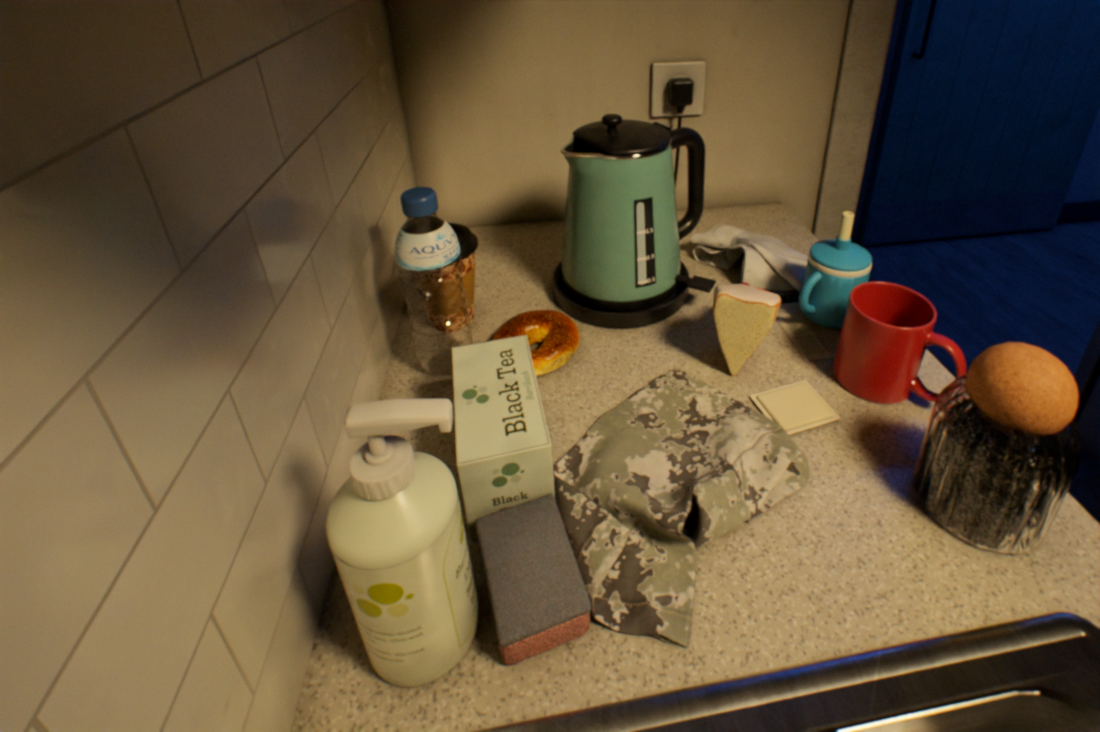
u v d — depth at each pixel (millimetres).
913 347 568
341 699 373
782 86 945
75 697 203
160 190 272
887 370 582
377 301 631
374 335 609
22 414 191
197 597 276
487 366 528
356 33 630
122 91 252
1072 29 2407
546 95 886
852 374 606
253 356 349
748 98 944
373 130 670
